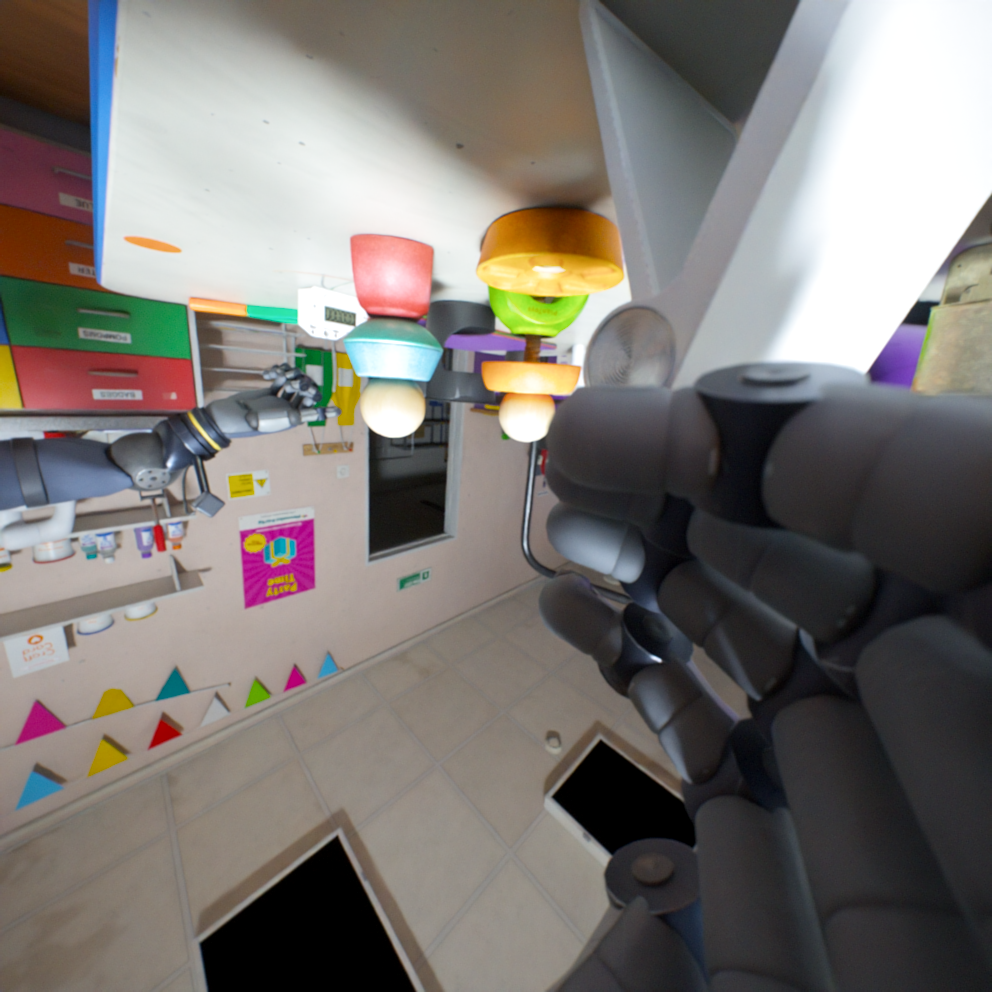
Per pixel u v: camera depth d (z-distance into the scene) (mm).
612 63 79
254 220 214
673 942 52
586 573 4915
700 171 94
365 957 1474
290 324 2120
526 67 99
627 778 2239
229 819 1956
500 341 619
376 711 2653
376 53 98
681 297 57
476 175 152
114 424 1268
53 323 1152
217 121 130
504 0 82
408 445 7004
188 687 2165
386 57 99
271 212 201
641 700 69
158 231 243
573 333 538
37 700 1739
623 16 84
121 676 1937
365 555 2796
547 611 81
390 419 262
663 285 73
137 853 1794
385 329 241
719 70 96
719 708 63
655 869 62
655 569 68
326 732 2470
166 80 113
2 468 359
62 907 1601
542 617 83
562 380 279
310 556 2498
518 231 175
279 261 290
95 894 1647
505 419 307
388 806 2068
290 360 2160
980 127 66
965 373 181
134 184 181
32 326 1125
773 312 63
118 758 1953
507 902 1717
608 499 58
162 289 435
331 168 154
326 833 1926
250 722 2440
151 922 1577
